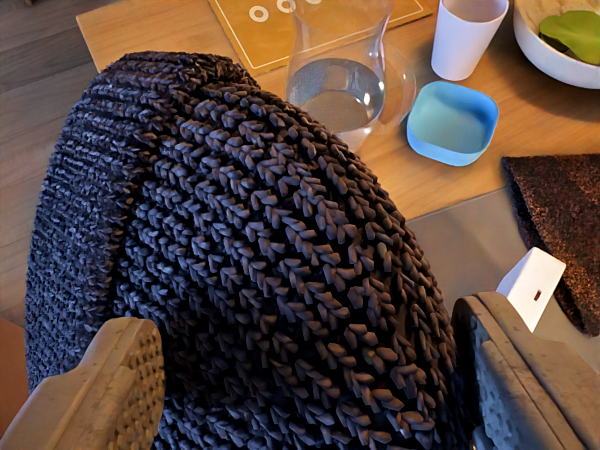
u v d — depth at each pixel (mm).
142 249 139
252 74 671
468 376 118
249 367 115
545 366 90
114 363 101
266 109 135
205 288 126
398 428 103
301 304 111
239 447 119
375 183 128
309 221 116
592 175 568
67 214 158
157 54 170
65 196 169
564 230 535
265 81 671
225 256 124
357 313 109
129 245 146
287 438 114
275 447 114
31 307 176
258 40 699
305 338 109
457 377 109
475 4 628
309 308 112
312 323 109
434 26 714
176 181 137
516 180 573
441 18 597
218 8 729
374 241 114
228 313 119
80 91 1646
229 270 119
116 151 151
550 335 508
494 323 106
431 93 621
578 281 512
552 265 448
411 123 611
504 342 99
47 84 1662
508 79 668
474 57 625
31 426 85
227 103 145
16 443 82
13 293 1330
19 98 1635
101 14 733
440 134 621
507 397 87
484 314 109
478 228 564
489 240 557
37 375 191
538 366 90
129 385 98
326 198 118
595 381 86
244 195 122
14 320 1296
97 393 93
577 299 506
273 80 671
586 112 641
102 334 112
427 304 110
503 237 559
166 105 145
